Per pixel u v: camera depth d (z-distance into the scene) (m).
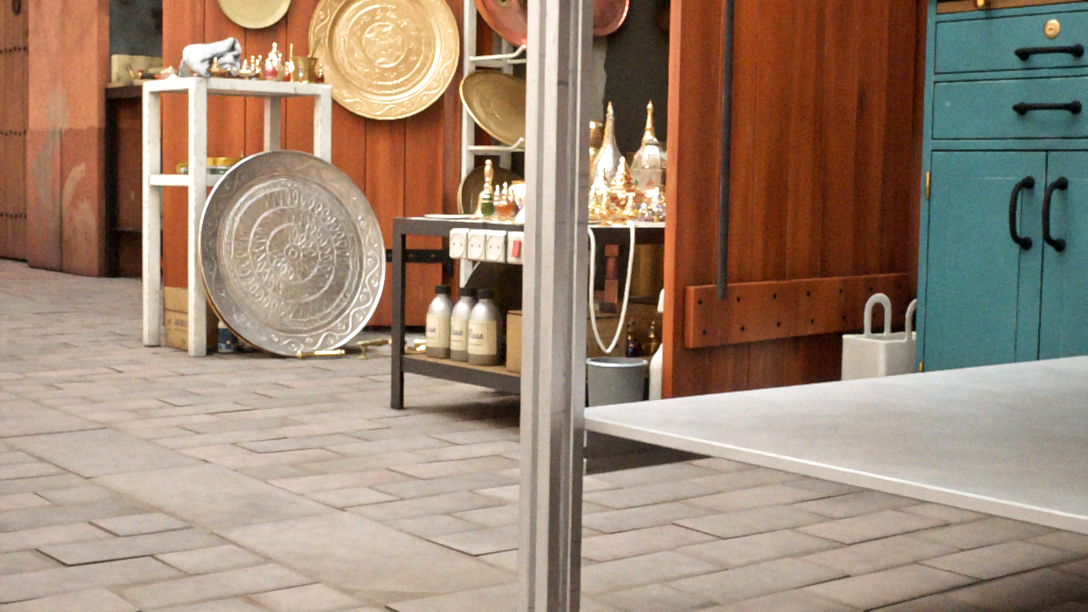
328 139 3.832
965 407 1.432
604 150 3.025
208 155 4.130
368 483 2.202
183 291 3.765
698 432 1.260
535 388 1.329
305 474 2.257
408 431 2.650
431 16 4.198
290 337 3.700
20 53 7.223
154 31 6.407
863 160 2.865
